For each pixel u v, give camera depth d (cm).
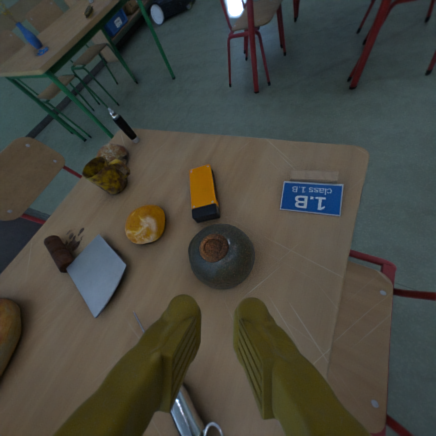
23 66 133.1
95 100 238.5
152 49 274.3
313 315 28.1
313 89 138.1
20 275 51.5
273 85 154.4
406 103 110.1
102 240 45.8
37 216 91.4
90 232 50.9
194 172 44.8
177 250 40.1
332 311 27.7
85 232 51.5
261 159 44.1
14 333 40.8
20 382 37.9
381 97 117.0
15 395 37.0
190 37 250.8
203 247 30.5
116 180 51.2
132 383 6.3
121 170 59.3
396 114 108.9
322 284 29.5
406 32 134.3
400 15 143.5
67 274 46.6
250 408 25.9
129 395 5.9
